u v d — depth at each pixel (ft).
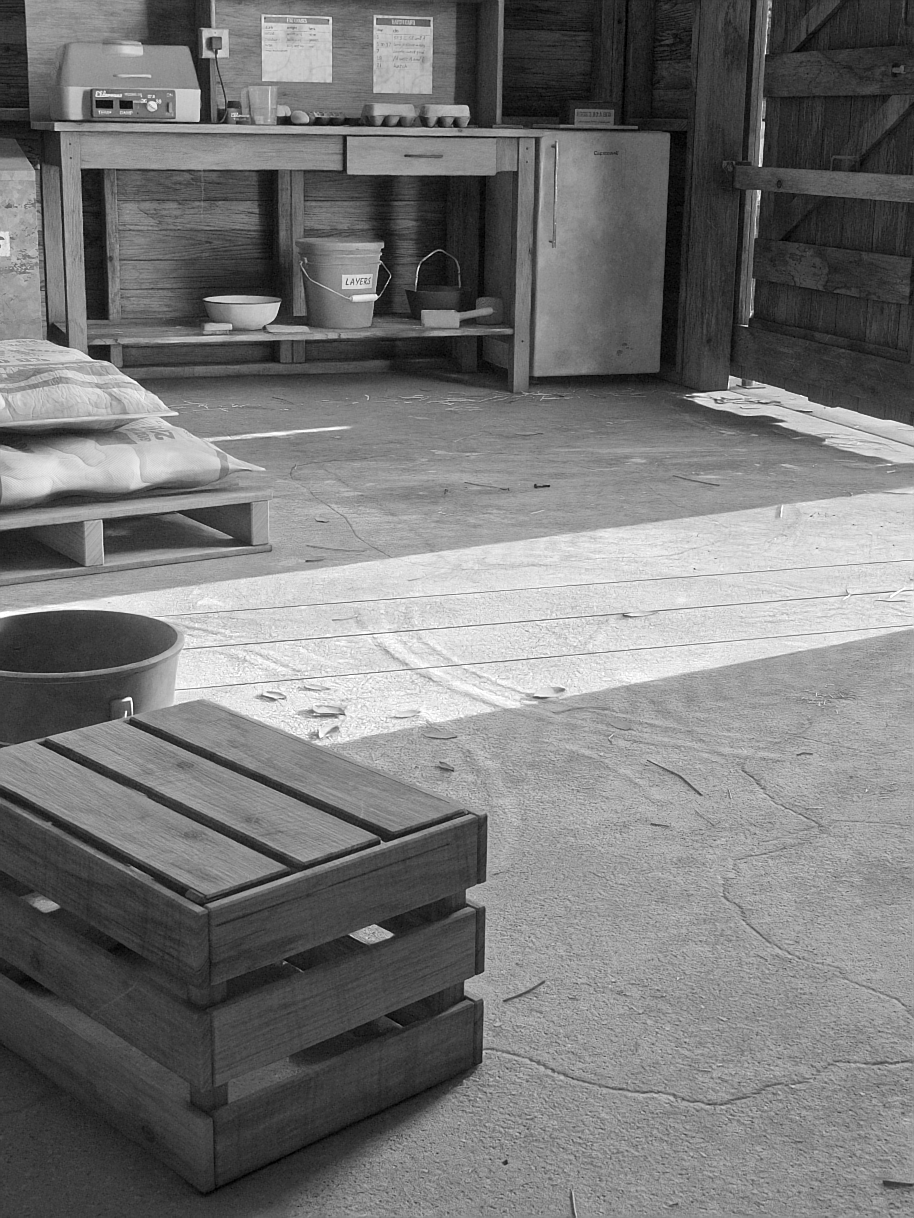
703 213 19.041
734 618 10.483
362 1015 5.045
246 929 4.673
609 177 19.104
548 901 6.626
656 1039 5.636
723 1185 4.864
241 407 17.847
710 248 19.028
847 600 10.922
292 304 20.067
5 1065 5.423
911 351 16.336
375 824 5.103
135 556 11.513
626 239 19.353
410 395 18.858
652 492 14.046
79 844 4.969
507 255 19.875
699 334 19.336
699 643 9.968
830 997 5.926
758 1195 4.821
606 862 6.984
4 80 18.727
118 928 4.857
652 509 13.423
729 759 8.143
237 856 4.863
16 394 11.216
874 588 11.218
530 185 18.578
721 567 11.693
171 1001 4.721
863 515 13.334
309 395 18.752
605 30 20.443
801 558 11.971
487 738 8.372
